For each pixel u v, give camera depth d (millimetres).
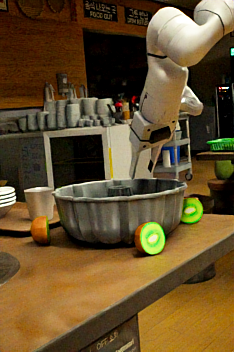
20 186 5701
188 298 2675
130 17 8005
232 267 3117
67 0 6745
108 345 687
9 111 5979
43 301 718
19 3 5961
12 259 936
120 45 11397
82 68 7013
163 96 934
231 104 9341
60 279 810
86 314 660
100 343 672
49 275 834
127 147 3970
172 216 976
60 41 6643
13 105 5981
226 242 983
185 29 832
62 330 615
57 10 6561
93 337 647
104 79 11517
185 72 918
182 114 6335
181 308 2550
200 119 9636
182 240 987
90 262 890
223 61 9800
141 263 861
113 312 683
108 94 11509
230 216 1158
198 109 994
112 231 941
